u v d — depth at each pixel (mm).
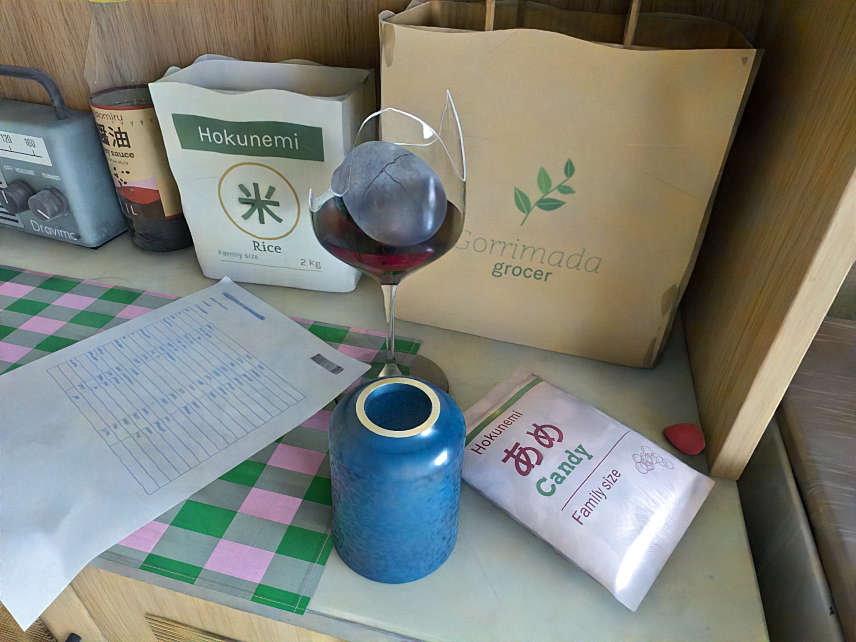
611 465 364
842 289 577
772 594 381
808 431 391
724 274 443
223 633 389
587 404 416
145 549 341
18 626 487
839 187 281
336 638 349
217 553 340
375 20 530
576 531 332
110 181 613
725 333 417
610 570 320
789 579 363
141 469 388
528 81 386
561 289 468
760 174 399
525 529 362
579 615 318
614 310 465
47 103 669
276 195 515
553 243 447
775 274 344
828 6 328
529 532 360
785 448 403
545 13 479
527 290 478
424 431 285
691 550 353
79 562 334
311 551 344
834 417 403
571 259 451
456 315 514
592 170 406
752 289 378
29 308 534
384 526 300
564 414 396
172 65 604
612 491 351
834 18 318
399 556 315
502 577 336
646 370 491
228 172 508
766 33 436
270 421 427
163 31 585
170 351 489
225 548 343
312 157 486
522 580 334
